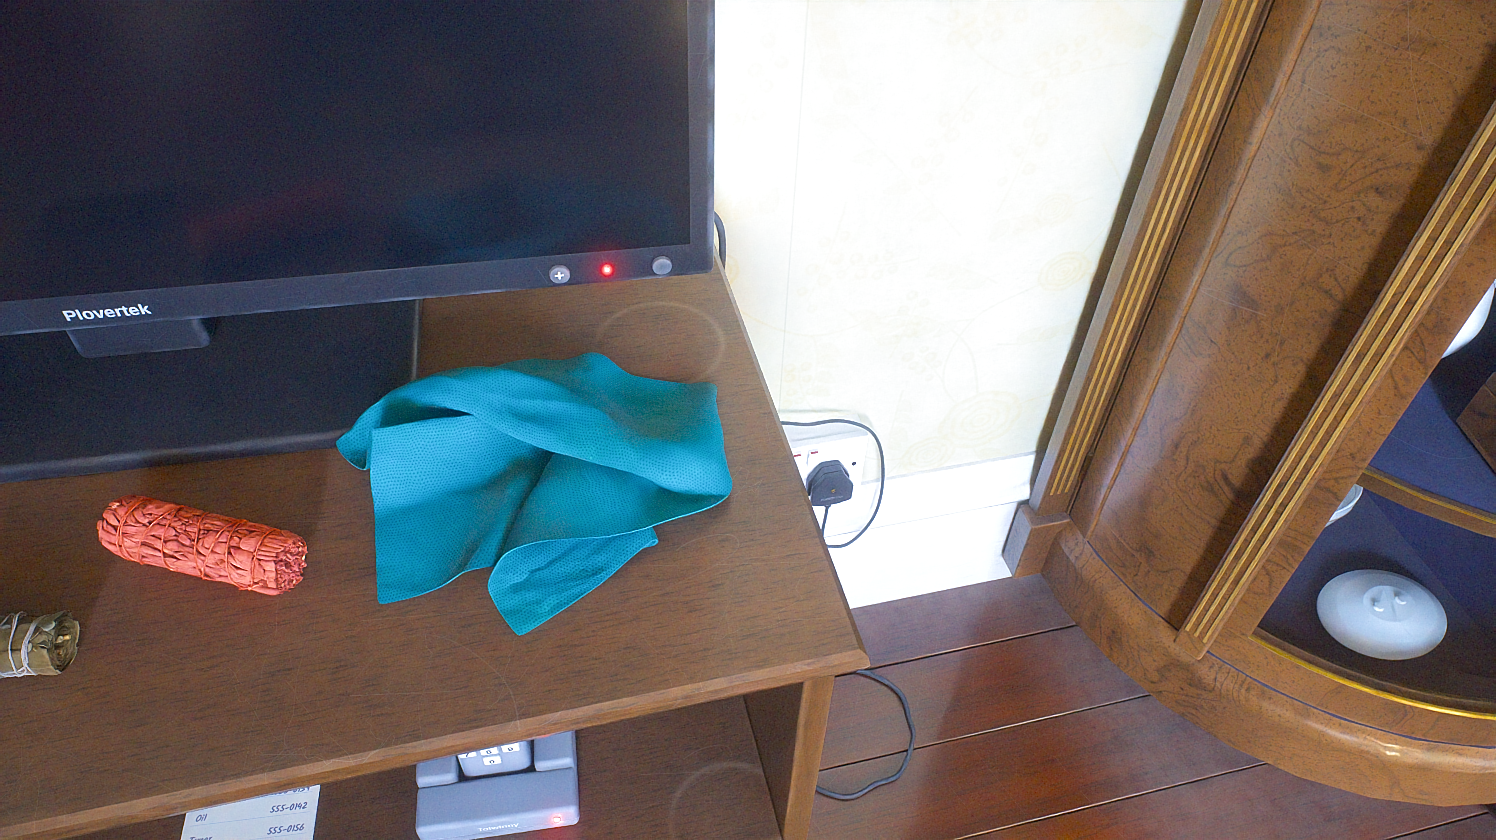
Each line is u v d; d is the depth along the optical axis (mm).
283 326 703
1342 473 961
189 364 676
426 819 727
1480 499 957
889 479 1281
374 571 589
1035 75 920
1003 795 1264
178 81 541
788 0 814
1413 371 866
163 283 625
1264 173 900
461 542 600
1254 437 1012
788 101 878
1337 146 831
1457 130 755
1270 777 1290
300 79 552
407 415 649
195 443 631
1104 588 1280
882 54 868
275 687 539
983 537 1392
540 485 610
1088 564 1298
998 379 1204
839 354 1110
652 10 559
